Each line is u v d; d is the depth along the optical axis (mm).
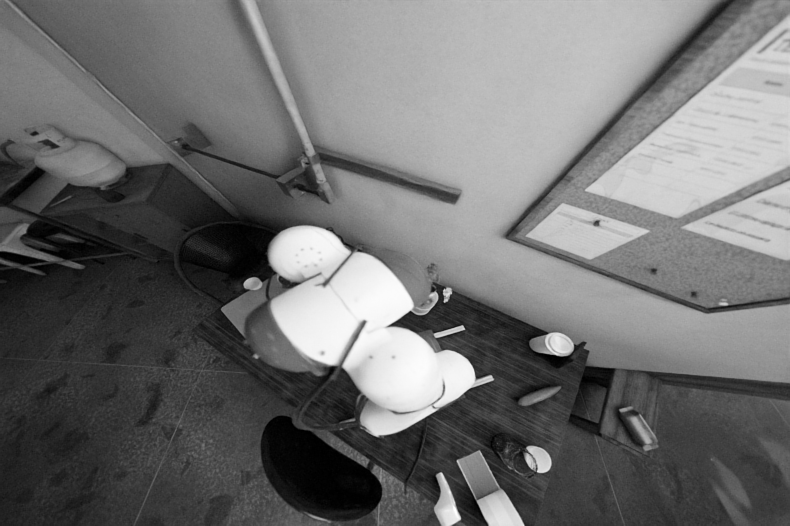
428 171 486
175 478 1072
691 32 184
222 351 787
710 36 174
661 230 338
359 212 821
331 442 1163
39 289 1684
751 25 163
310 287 221
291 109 464
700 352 557
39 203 1497
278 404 1263
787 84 177
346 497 535
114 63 712
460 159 420
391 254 252
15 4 680
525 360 767
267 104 538
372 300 217
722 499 1011
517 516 495
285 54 394
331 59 363
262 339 192
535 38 233
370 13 282
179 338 1473
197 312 1578
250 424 1206
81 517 987
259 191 1161
